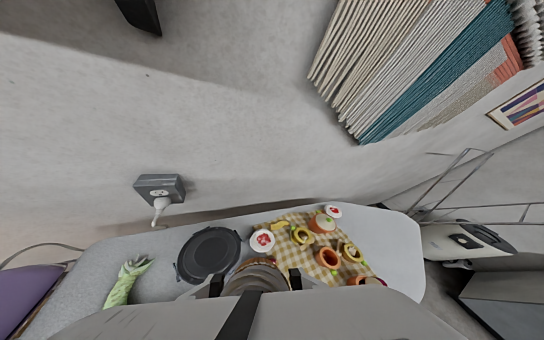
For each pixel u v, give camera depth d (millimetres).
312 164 458
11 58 128
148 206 391
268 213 433
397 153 589
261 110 244
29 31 120
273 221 409
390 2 157
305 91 238
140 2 108
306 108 267
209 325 63
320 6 158
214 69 178
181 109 206
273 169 416
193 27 144
